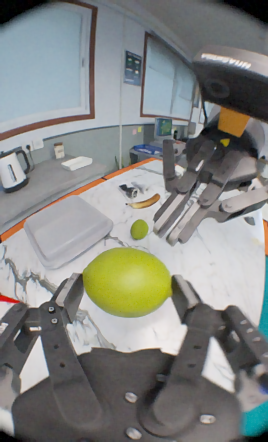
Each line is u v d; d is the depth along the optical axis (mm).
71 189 813
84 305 311
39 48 387
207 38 829
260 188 96
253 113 67
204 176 125
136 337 265
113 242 463
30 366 177
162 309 315
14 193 639
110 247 447
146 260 96
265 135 111
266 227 565
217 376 183
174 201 113
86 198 641
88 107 1054
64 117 938
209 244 473
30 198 599
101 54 729
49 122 865
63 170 843
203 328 56
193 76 1850
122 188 679
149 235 493
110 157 1648
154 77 1408
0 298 262
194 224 106
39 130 850
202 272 392
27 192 642
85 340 250
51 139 978
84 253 424
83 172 811
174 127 2447
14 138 726
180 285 95
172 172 122
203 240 486
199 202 108
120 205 610
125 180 786
